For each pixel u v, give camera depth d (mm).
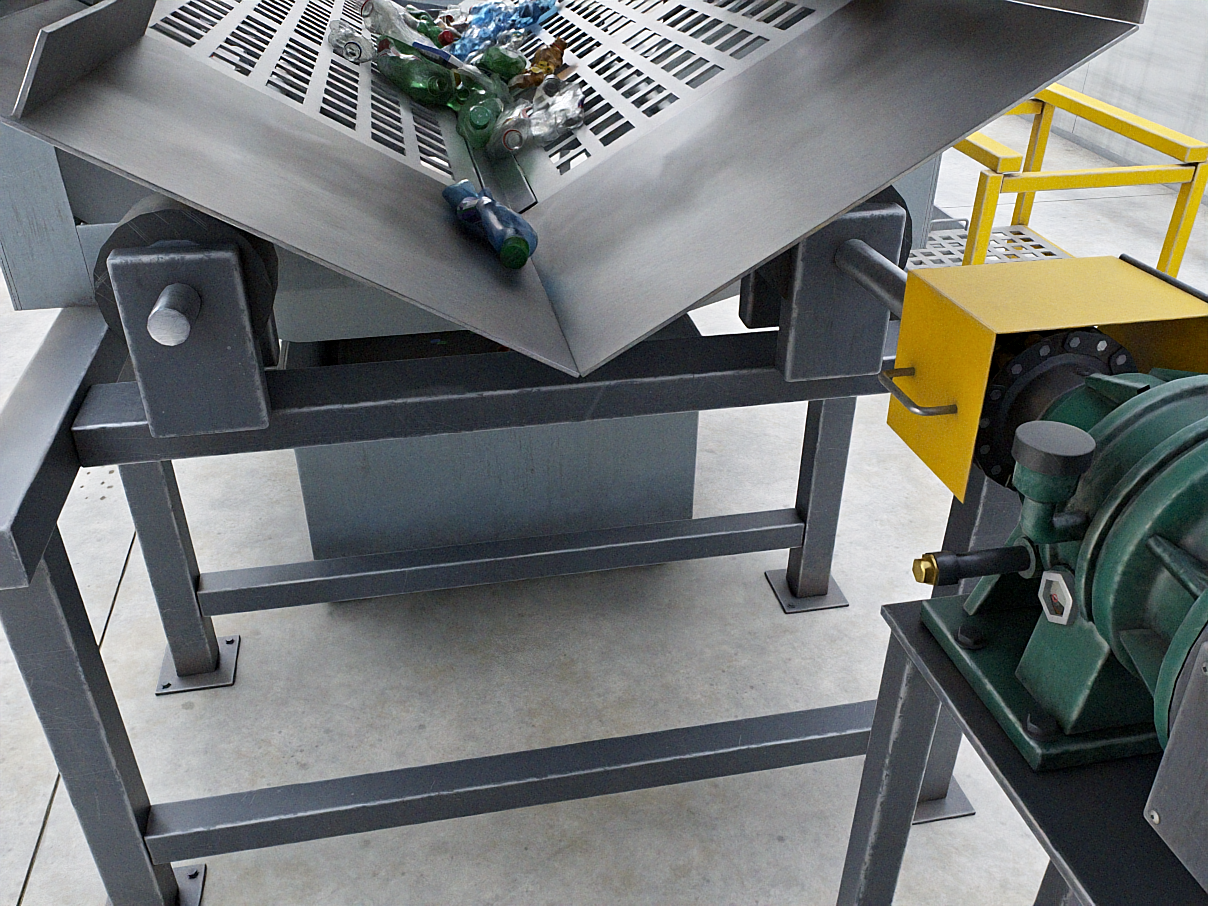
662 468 2099
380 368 1432
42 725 1300
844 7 1355
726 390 1447
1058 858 702
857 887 1092
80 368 1382
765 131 1177
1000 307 862
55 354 1417
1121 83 4856
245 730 1874
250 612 2148
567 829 1698
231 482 2560
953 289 900
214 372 1234
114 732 1365
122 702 1931
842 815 1726
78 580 2233
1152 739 771
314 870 1629
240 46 1468
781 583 2229
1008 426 910
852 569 2284
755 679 1994
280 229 879
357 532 2036
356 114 1468
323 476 1956
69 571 1257
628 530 2063
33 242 1490
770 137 1156
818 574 2161
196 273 1168
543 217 1352
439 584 1988
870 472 2619
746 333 1536
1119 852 704
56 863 1637
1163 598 683
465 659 2035
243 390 1253
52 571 1202
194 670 1975
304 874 1623
